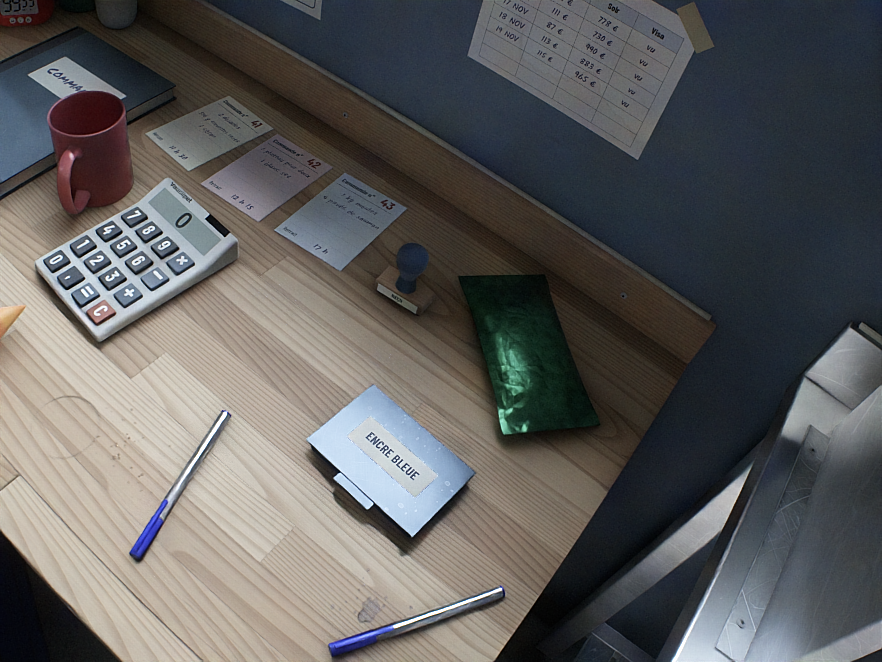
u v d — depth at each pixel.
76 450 0.571
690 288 0.736
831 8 0.496
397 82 0.808
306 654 0.517
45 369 0.609
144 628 0.501
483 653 0.545
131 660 0.484
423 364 0.702
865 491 0.489
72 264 0.664
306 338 0.691
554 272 0.814
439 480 0.611
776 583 0.539
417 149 0.827
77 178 0.699
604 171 0.716
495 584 0.582
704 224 0.682
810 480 0.609
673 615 1.104
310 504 0.591
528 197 0.789
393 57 0.789
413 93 0.804
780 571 0.547
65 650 1.155
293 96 0.898
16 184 0.724
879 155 0.538
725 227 0.669
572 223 0.778
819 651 0.400
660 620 1.135
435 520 0.606
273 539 0.566
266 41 0.881
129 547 0.534
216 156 0.817
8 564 1.020
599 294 0.792
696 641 0.501
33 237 0.693
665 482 0.933
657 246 0.731
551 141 0.733
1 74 0.805
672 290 0.748
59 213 0.719
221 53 0.931
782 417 0.662
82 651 1.162
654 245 0.732
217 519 0.565
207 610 0.520
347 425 0.625
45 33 0.909
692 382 0.807
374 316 0.724
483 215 0.827
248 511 0.575
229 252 0.707
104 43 0.879
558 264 0.803
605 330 0.780
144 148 0.804
